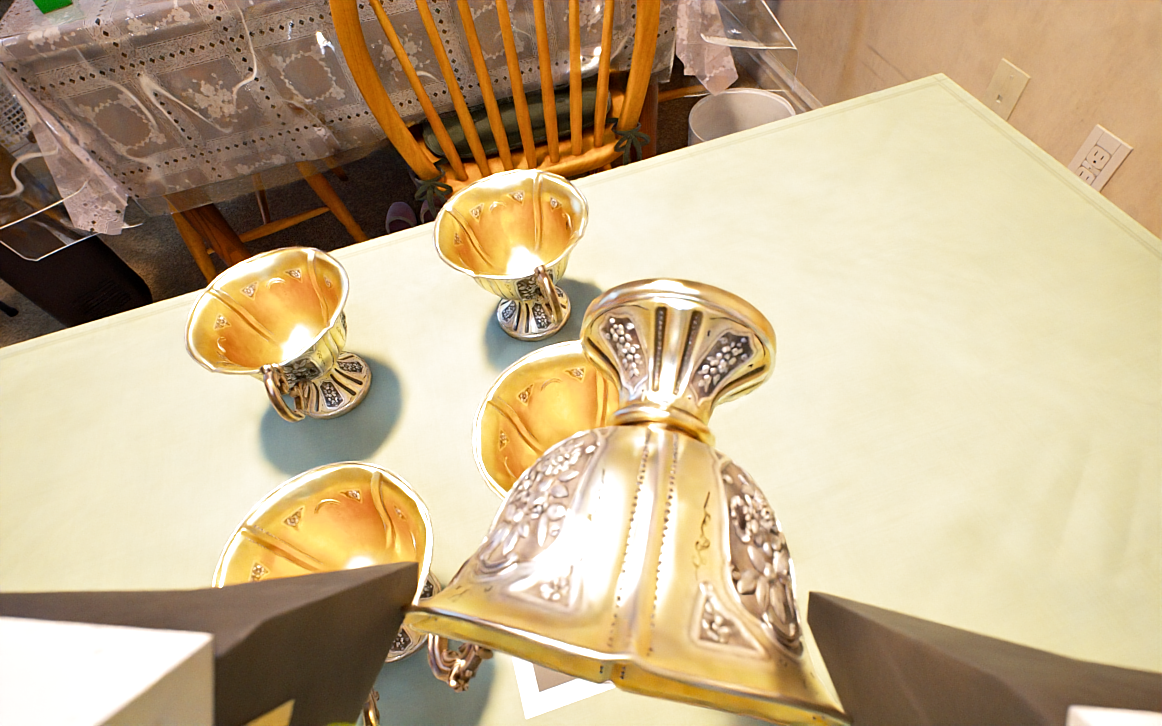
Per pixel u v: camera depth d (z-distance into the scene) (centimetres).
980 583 29.0
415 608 10.0
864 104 50.8
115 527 36.3
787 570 11.0
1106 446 32.0
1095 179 95.6
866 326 38.1
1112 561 28.8
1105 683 5.9
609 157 105.6
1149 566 28.5
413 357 41.1
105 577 34.6
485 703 28.6
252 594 7.4
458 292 44.0
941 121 48.4
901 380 35.6
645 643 8.6
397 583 10.3
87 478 38.6
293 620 6.8
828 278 40.7
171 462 38.5
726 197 46.3
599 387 30.1
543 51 85.3
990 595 28.6
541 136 105.8
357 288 45.5
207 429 39.7
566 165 104.1
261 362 36.5
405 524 26.7
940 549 30.1
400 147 95.5
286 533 27.0
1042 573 28.9
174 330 45.3
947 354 36.3
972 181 44.2
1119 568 28.6
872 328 38.0
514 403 29.0
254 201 184.1
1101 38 89.0
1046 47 97.4
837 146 48.1
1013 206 42.3
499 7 78.5
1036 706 5.4
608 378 16.4
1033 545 29.7
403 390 39.6
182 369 43.0
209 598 7.0
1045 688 5.7
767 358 14.8
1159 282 37.4
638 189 48.1
